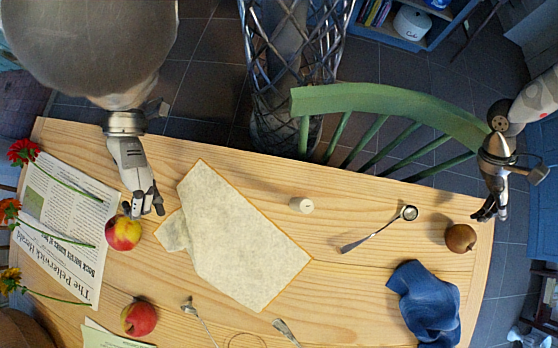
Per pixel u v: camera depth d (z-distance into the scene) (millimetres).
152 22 55
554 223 815
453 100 1198
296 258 323
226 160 352
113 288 309
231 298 312
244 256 321
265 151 958
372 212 337
